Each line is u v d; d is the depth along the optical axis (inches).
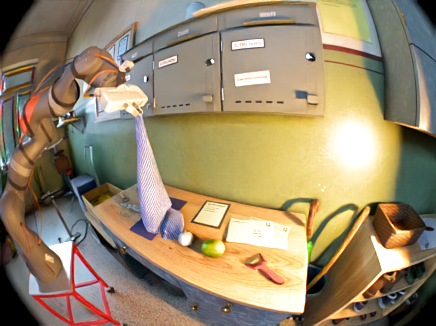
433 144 7.86
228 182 26.40
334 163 18.48
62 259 13.52
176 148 28.73
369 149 15.52
